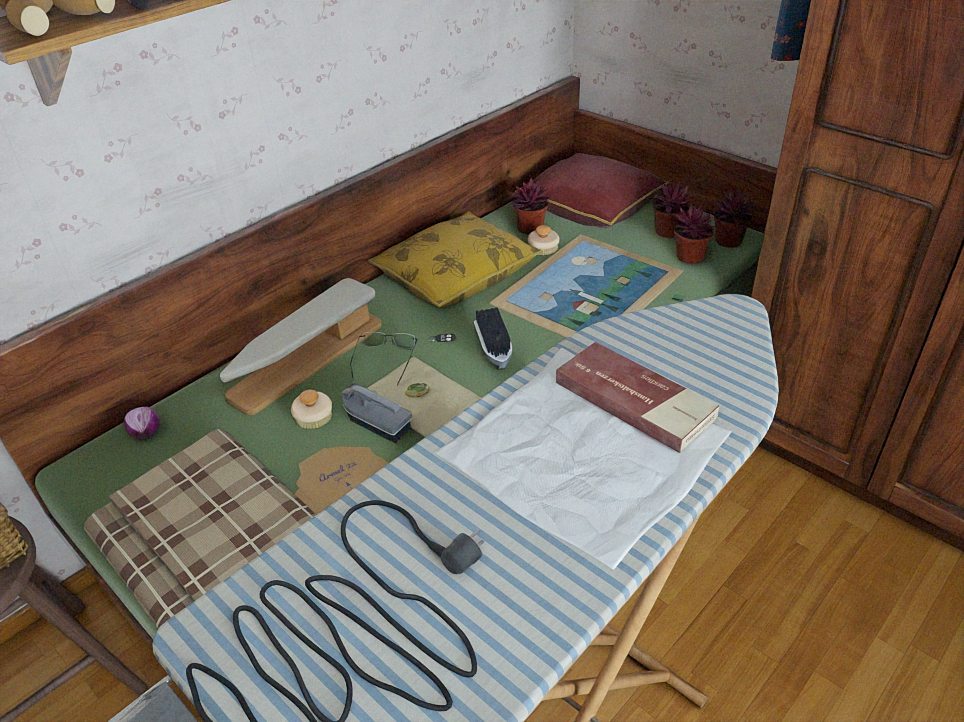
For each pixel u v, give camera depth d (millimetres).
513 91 2371
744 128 2220
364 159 2056
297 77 1805
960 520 1821
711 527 2014
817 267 1766
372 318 1990
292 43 1758
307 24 1766
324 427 1717
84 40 1237
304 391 1712
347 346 1911
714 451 1017
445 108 2193
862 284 1710
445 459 1030
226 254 1807
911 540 1952
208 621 859
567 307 2003
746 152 2253
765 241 1822
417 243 2100
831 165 1627
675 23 2206
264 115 1784
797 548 1951
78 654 1809
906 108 1469
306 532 948
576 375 1107
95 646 1615
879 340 1747
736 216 2145
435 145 2158
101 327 1652
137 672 1769
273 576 901
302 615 860
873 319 1732
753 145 2227
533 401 1108
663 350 1183
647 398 1064
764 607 1829
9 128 1407
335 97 1906
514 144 2401
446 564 886
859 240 1665
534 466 1014
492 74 2273
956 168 1456
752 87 2143
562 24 2406
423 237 2115
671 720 1634
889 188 1566
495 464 1020
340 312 1861
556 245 2228
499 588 876
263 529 1395
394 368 1860
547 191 2351
